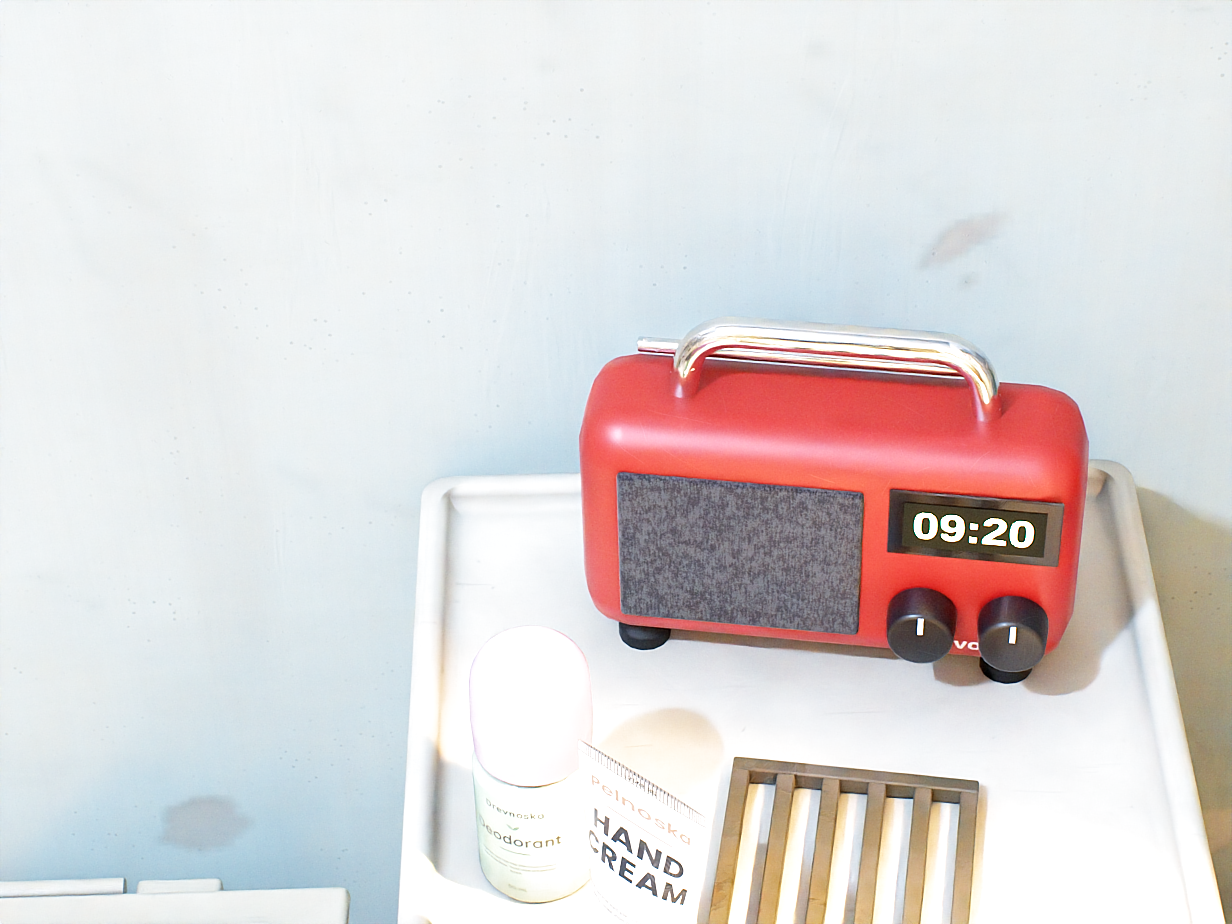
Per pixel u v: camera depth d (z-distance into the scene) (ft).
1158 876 3.692
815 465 3.707
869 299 4.107
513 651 3.503
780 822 3.727
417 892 3.652
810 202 3.996
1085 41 3.836
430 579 4.048
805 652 3.981
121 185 3.958
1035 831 3.748
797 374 3.792
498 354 4.160
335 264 4.051
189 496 4.325
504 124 3.904
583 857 3.654
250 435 4.250
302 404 4.214
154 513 4.345
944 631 3.776
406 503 4.342
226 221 4.000
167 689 4.586
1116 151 3.951
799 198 3.991
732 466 3.724
